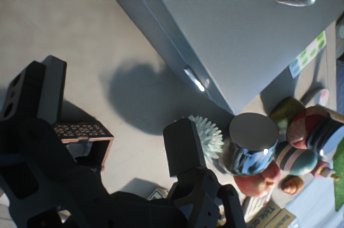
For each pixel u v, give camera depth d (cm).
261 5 23.3
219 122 46.0
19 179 9.6
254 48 25.8
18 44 22.4
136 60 29.9
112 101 30.9
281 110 54.0
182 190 15.7
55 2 22.3
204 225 11.8
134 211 10.2
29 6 21.4
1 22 20.9
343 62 198.5
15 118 9.1
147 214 10.6
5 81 23.2
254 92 29.9
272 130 39.0
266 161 40.6
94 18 24.9
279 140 65.4
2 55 22.1
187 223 11.9
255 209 75.8
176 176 16.5
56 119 9.8
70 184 8.2
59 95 10.5
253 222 83.2
